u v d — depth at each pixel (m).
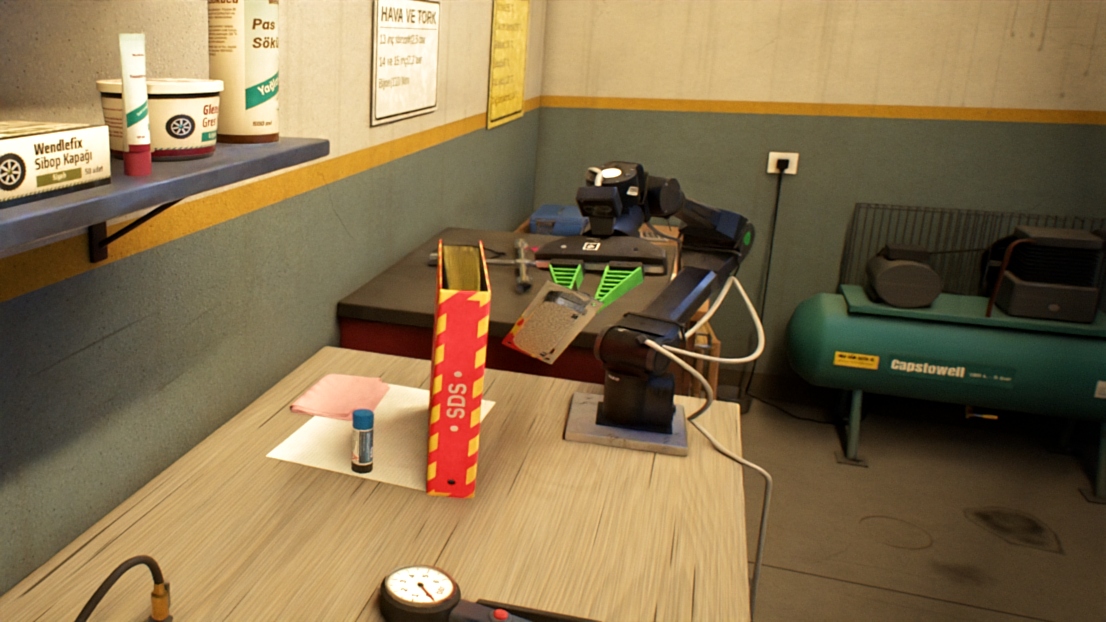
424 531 0.979
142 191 0.617
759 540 1.143
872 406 3.101
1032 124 2.756
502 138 2.750
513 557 0.931
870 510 2.469
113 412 1.007
